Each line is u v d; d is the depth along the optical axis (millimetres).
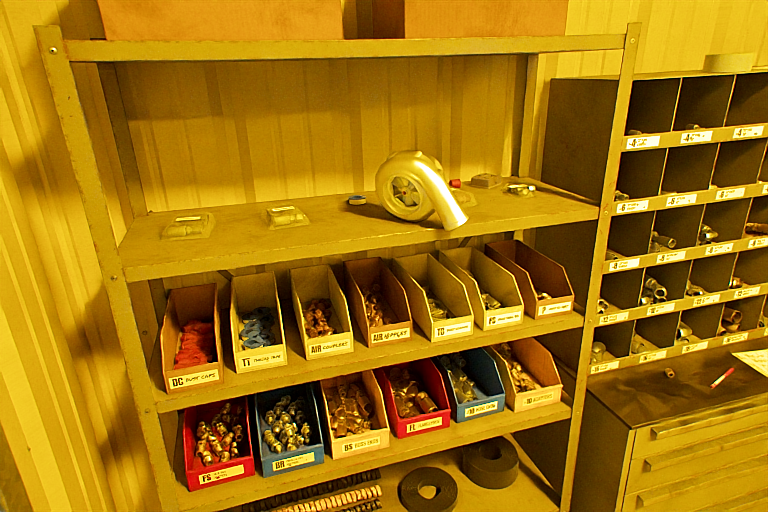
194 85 1194
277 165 1321
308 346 1131
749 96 1441
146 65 1151
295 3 887
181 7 833
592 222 1373
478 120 1448
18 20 1057
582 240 1423
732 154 1509
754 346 1661
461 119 1432
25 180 1107
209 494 1169
